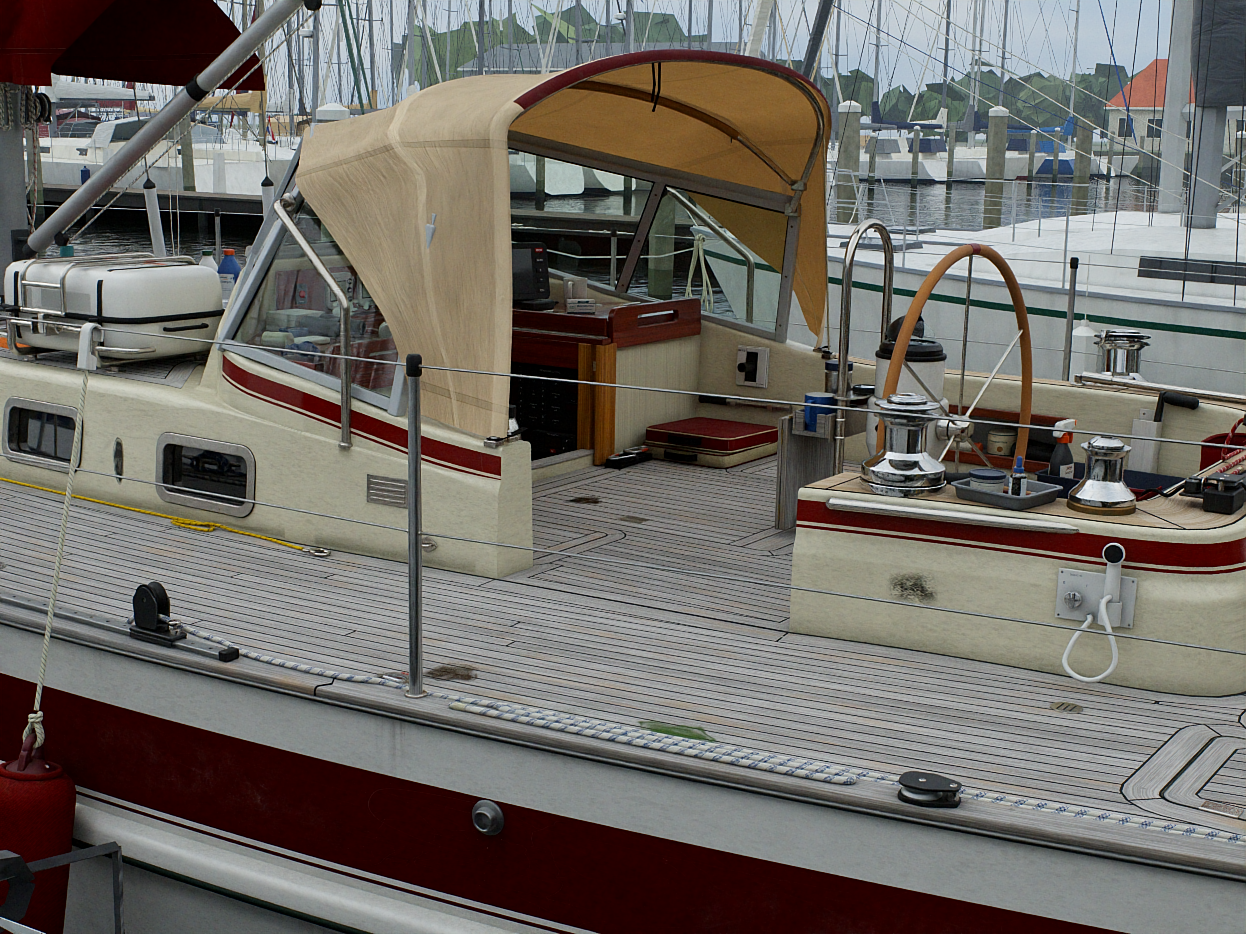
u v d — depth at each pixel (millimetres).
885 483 3403
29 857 3275
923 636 3390
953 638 3362
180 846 3283
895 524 3386
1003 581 3297
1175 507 3346
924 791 2564
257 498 4231
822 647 3405
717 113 5295
